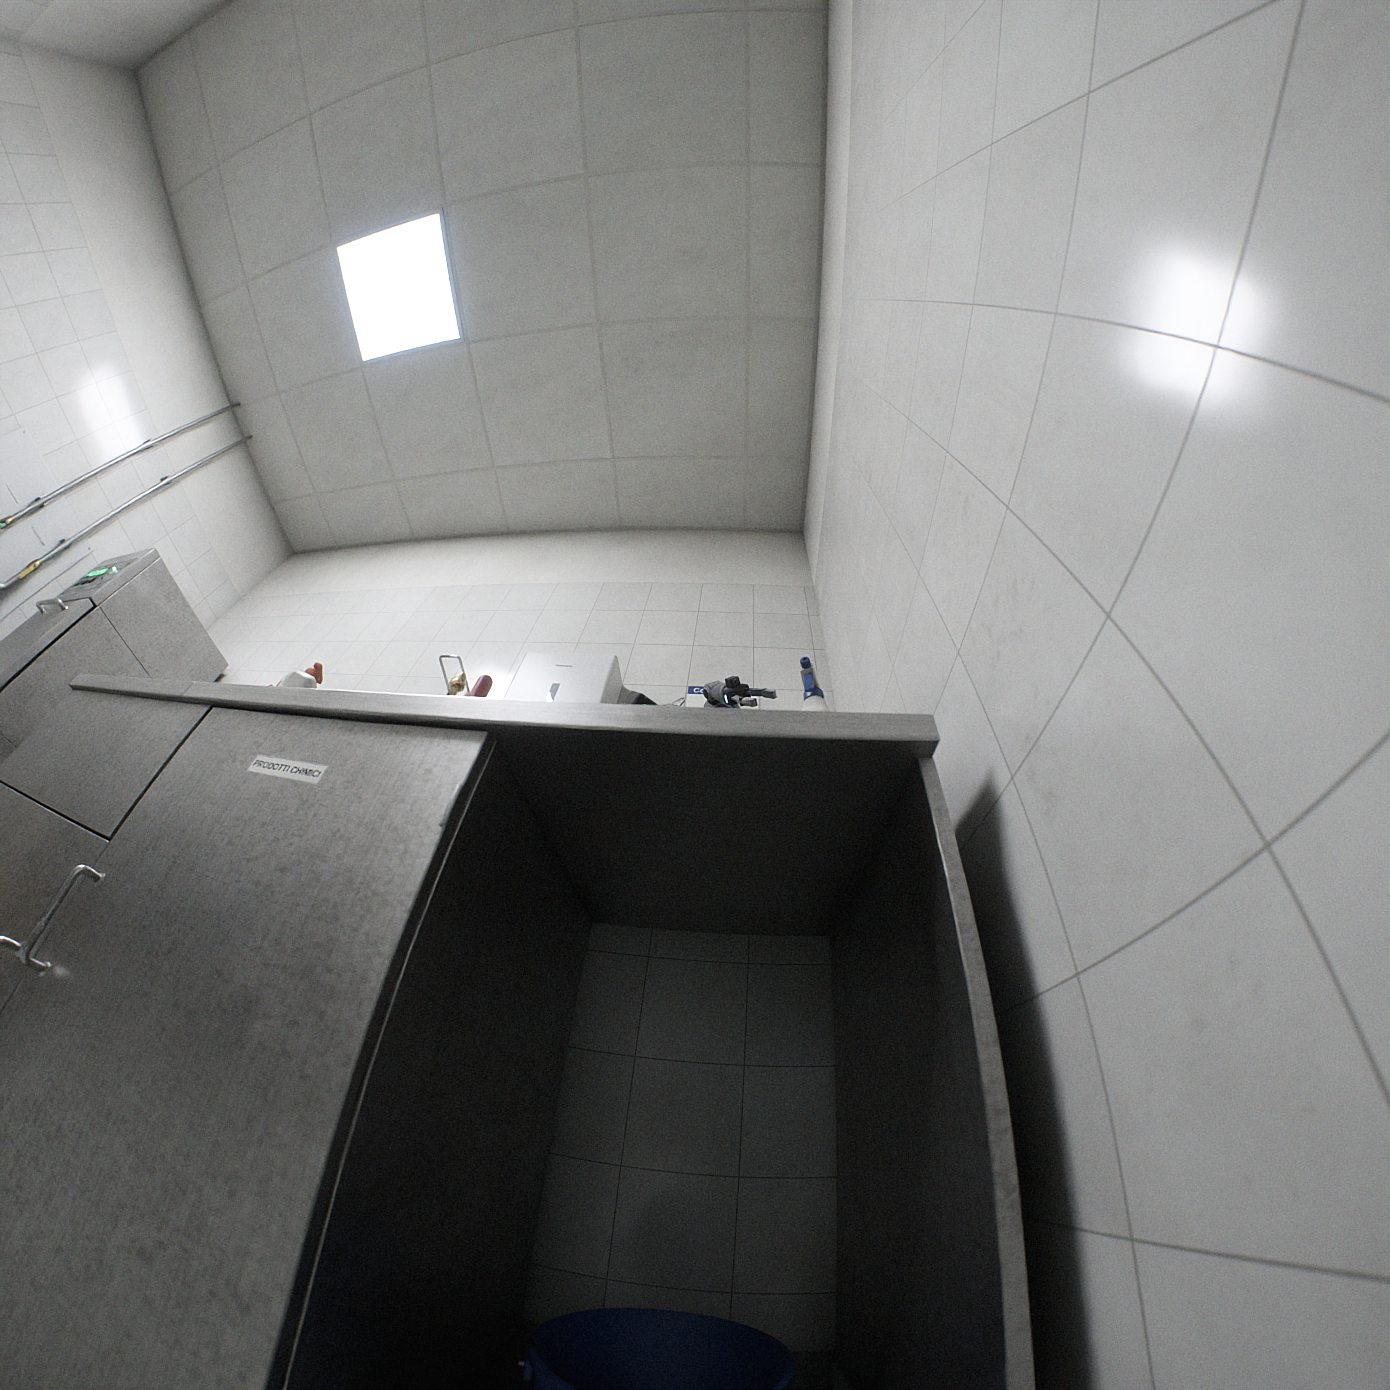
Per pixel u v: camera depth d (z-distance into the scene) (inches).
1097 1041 9.81
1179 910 8.24
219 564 75.88
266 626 73.08
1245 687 7.12
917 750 19.99
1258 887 6.19
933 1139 12.61
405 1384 6.66
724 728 20.23
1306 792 5.44
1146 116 5.72
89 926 11.47
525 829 24.51
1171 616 9.38
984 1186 8.92
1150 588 10.11
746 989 33.42
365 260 55.60
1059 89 8.00
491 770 20.90
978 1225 8.42
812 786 22.12
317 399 72.14
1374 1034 3.05
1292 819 5.67
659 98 41.88
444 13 30.16
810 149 46.01
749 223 54.31
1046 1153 10.10
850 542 48.59
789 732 19.99
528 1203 19.47
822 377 63.06
